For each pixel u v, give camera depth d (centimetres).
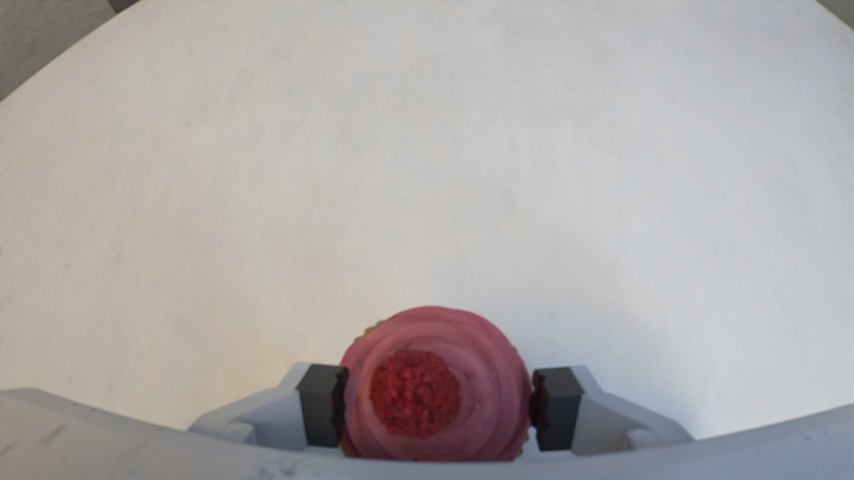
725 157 23.6
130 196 24.6
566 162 23.9
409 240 22.2
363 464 5.2
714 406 17.2
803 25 30.9
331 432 8.7
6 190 26.2
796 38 29.8
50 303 21.3
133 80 30.2
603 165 23.7
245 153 25.4
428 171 24.0
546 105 25.8
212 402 18.7
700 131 24.6
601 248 21.4
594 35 28.9
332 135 25.5
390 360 7.6
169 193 24.5
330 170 24.4
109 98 29.6
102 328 20.5
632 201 22.5
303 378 9.1
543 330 19.7
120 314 20.9
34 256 23.0
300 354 19.8
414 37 29.3
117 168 25.9
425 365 7.5
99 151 26.8
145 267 22.2
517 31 29.2
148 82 29.8
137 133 27.2
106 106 29.1
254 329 20.4
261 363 19.6
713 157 23.7
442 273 21.3
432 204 23.1
